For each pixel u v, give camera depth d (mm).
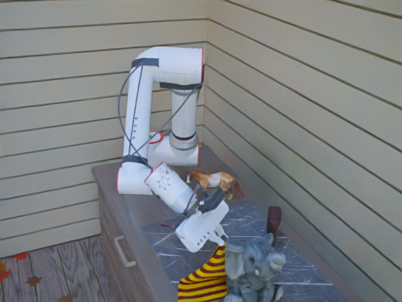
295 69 1613
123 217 1642
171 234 1560
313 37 1495
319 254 1666
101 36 2004
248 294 1231
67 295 2072
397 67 1203
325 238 1616
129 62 2114
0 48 1849
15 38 1856
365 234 1423
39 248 2348
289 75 1653
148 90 1425
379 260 1385
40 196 2219
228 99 2127
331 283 1377
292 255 1486
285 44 1644
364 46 1297
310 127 1590
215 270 1296
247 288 1229
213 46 2179
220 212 1290
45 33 1898
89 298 2066
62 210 2307
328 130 1503
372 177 1354
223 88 2156
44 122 2064
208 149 2145
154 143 1720
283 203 1835
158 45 2139
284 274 1405
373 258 1408
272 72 1751
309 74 1546
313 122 1569
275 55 1713
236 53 1985
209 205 1178
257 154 1963
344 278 1555
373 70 1281
